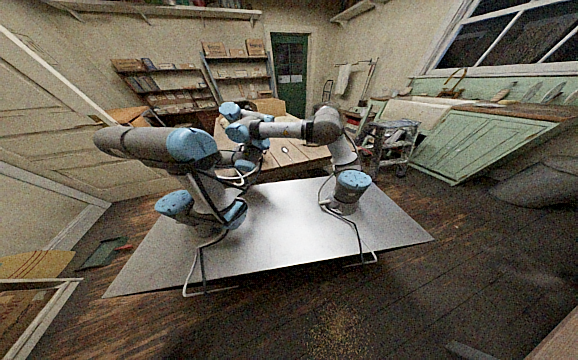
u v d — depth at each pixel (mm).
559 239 971
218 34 2138
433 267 867
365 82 2483
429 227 1089
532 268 840
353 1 1982
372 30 2077
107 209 1408
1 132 835
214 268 363
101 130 206
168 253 401
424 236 408
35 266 859
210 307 760
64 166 1079
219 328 694
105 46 1891
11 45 639
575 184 941
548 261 866
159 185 1510
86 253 1041
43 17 1567
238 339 662
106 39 1851
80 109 869
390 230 428
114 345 664
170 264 376
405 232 421
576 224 1055
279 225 461
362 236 417
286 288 814
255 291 809
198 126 3073
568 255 888
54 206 1088
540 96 1137
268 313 731
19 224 910
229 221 295
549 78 1081
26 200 973
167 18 1880
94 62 1962
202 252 399
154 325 713
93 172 1188
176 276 352
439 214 1182
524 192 1140
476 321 675
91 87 1797
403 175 1555
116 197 1449
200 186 210
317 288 807
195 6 1738
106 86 2036
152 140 181
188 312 748
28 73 710
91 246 1086
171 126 2891
